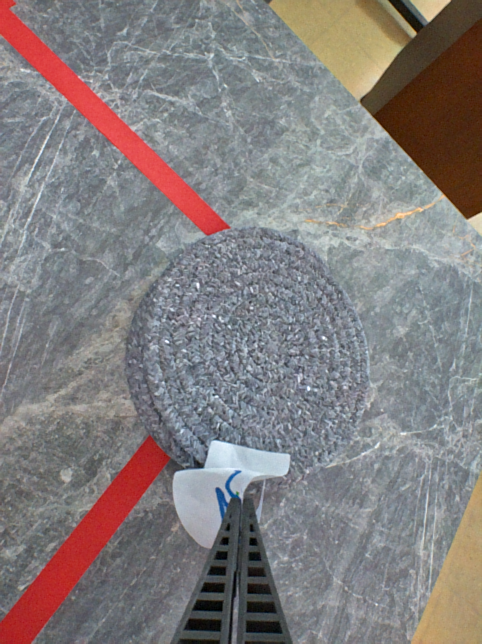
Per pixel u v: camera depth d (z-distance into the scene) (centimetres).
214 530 26.8
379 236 49.8
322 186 48.2
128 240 38.5
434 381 48.2
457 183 103.0
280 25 51.3
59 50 40.0
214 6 48.1
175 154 42.2
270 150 46.6
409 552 42.3
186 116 43.6
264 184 45.3
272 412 34.8
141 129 41.4
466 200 104.9
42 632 30.0
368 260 48.4
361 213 49.5
